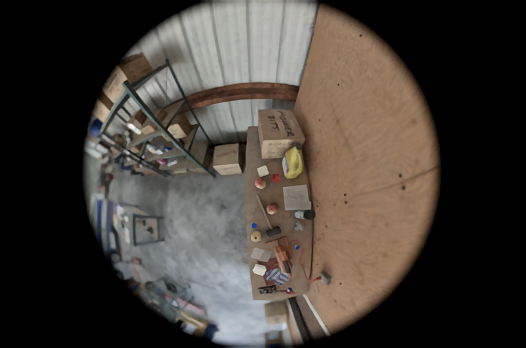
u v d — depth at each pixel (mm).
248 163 845
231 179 1738
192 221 1407
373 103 149
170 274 768
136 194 1406
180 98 803
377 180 193
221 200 1595
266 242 604
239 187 1690
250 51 485
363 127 235
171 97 722
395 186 114
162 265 819
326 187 554
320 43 205
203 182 1698
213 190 1652
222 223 1448
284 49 452
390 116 101
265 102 1134
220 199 1600
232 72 685
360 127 252
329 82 339
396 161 112
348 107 285
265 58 555
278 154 801
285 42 375
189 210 1480
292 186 779
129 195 1335
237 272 1089
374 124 178
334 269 278
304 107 745
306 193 758
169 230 1252
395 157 115
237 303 715
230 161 1400
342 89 274
